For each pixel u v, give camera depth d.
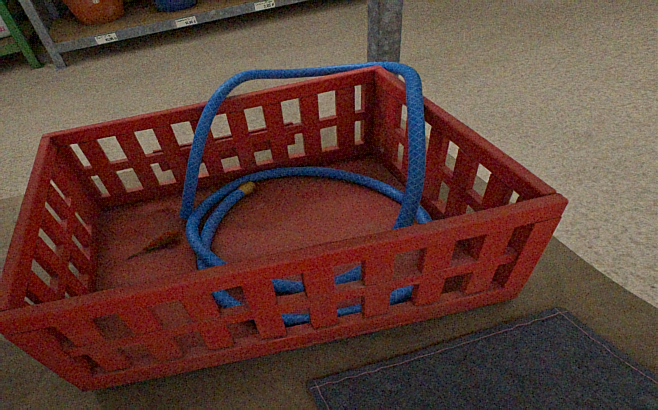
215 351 0.385
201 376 0.404
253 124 1.133
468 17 1.497
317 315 0.371
